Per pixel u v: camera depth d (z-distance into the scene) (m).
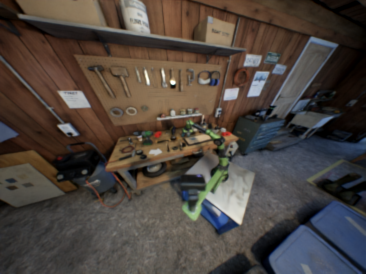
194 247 0.925
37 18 0.501
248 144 1.849
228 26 0.815
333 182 1.432
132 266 0.829
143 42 0.773
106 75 0.882
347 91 2.480
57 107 0.913
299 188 1.444
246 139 1.865
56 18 0.526
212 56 1.119
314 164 1.870
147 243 0.948
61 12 0.519
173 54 0.982
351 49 1.919
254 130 1.671
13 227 1.053
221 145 0.714
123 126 1.240
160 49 0.924
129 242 0.954
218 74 1.245
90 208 1.212
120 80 0.938
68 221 1.098
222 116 1.767
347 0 1.135
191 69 1.068
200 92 1.306
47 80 0.794
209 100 1.428
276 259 0.723
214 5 0.862
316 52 1.644
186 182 0.324
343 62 2.084
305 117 2.351
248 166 1.824
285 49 1.399
